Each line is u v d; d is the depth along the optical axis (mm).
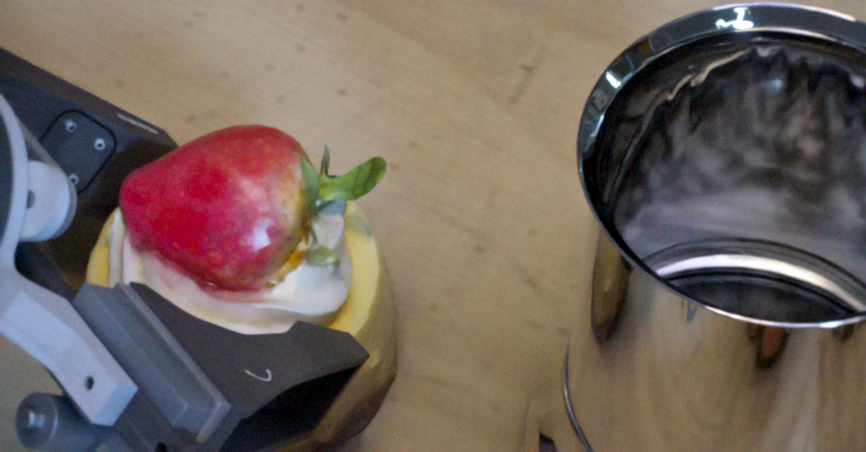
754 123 536
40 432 473
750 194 559
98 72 659
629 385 503
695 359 480
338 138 644
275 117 648
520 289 612
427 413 588
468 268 616
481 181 634
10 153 474
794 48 513
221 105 651
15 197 473
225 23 670
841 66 513
